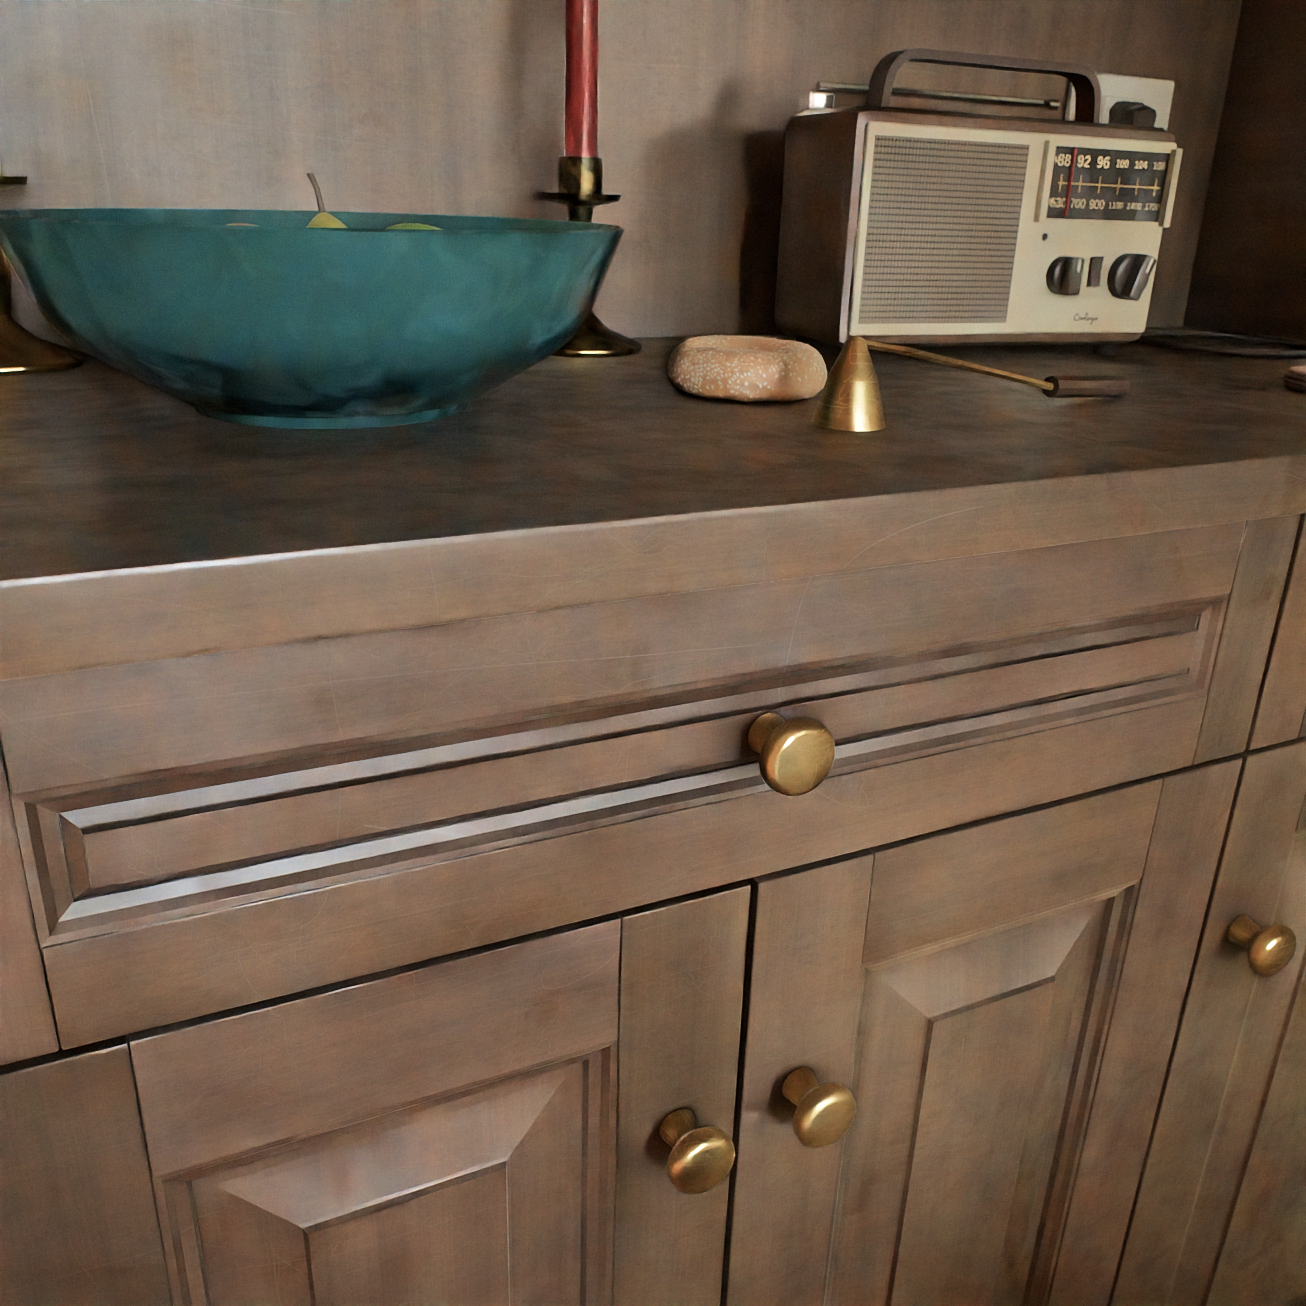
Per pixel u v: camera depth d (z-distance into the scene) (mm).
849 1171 610
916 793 520
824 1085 528
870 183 729
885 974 567
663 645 432
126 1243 416
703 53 814
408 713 395
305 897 401
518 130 776
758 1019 524
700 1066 518
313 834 395
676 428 534
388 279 429
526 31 756
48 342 656
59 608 315
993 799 544
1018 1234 705
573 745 430
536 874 442
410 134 747
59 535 345
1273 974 664
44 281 448
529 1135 494
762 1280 593
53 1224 401
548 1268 531
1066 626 529
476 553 364
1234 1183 806
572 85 723
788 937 514
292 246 411
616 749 439
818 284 775
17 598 309
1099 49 960
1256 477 519
